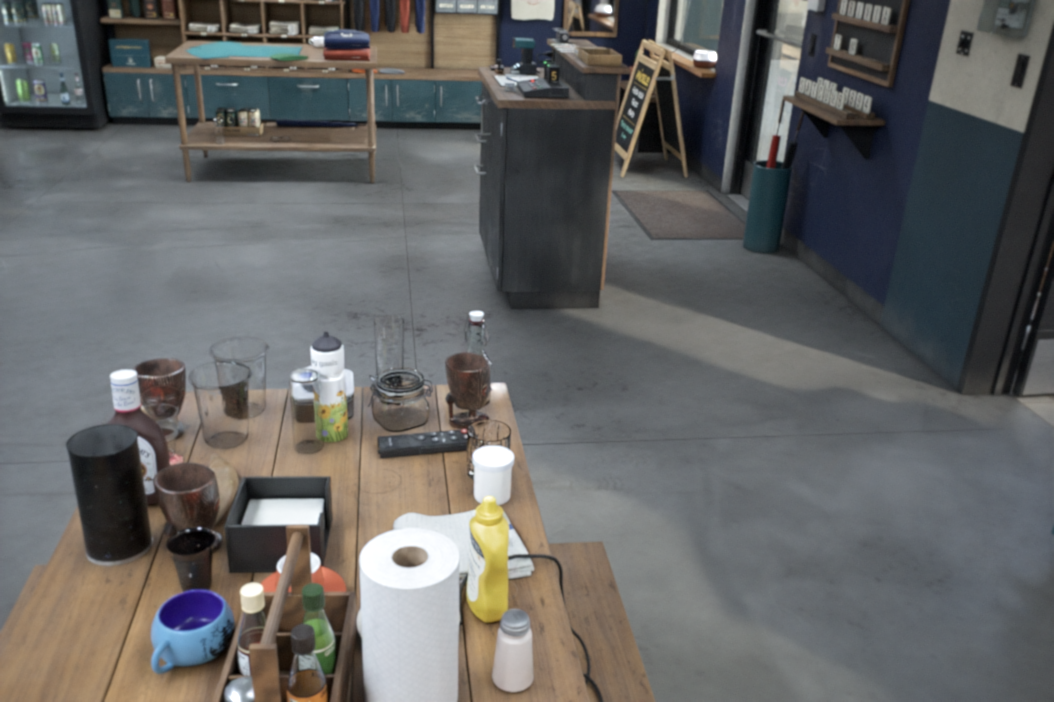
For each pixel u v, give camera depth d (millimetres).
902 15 4286
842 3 4789
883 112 4503
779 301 4817
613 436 3496
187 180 6377
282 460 1832
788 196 5570
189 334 4166
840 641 2546
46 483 3077
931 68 4108
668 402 3760
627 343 4266
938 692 2394
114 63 7713
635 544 2898
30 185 6155
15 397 3588
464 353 1976
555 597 1496
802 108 4807
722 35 6601
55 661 1335
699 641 2522
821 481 3272
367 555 1199
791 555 2881
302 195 6220
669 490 3180
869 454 3453
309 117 8023
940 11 4038
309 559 1339
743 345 4297
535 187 4342
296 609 1374
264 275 4860
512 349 4158
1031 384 3893
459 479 1795
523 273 4509
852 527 3029
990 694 2397
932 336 4135
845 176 4881
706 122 6958
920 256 4214
